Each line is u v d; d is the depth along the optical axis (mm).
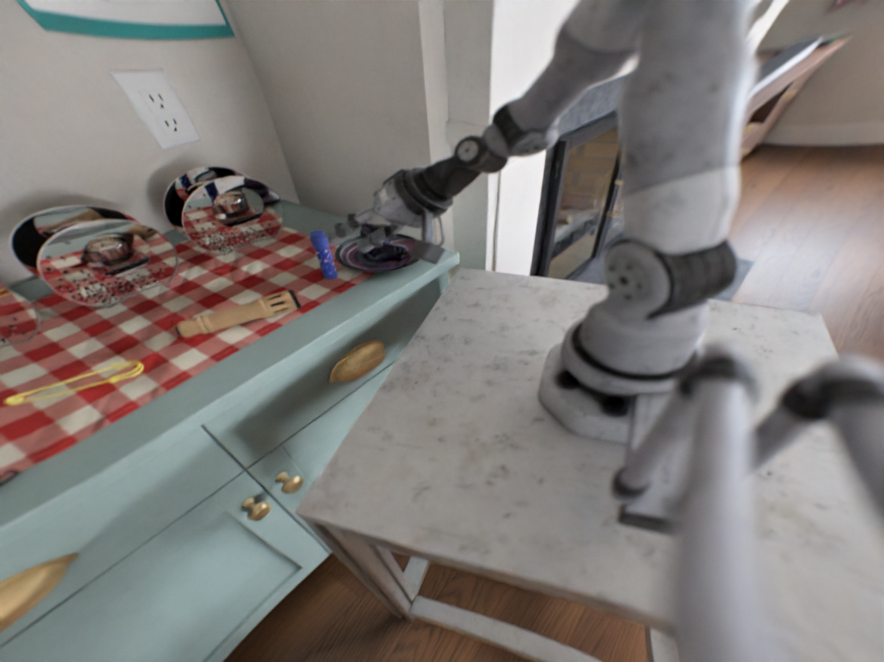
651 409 390
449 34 599
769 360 541
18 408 490
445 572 1033
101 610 558
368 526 402
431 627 949
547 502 414
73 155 670
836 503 406
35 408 488
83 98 656
